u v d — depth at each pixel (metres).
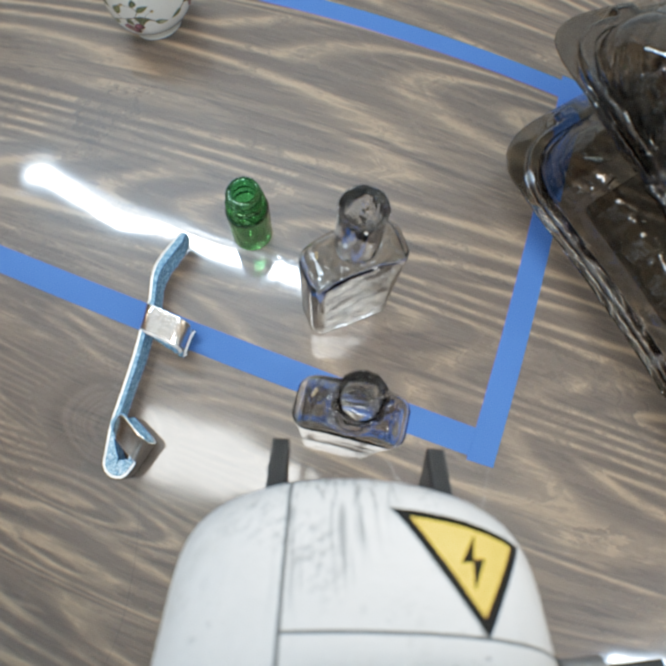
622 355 0.312
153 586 0.272
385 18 0.353
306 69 0.340
